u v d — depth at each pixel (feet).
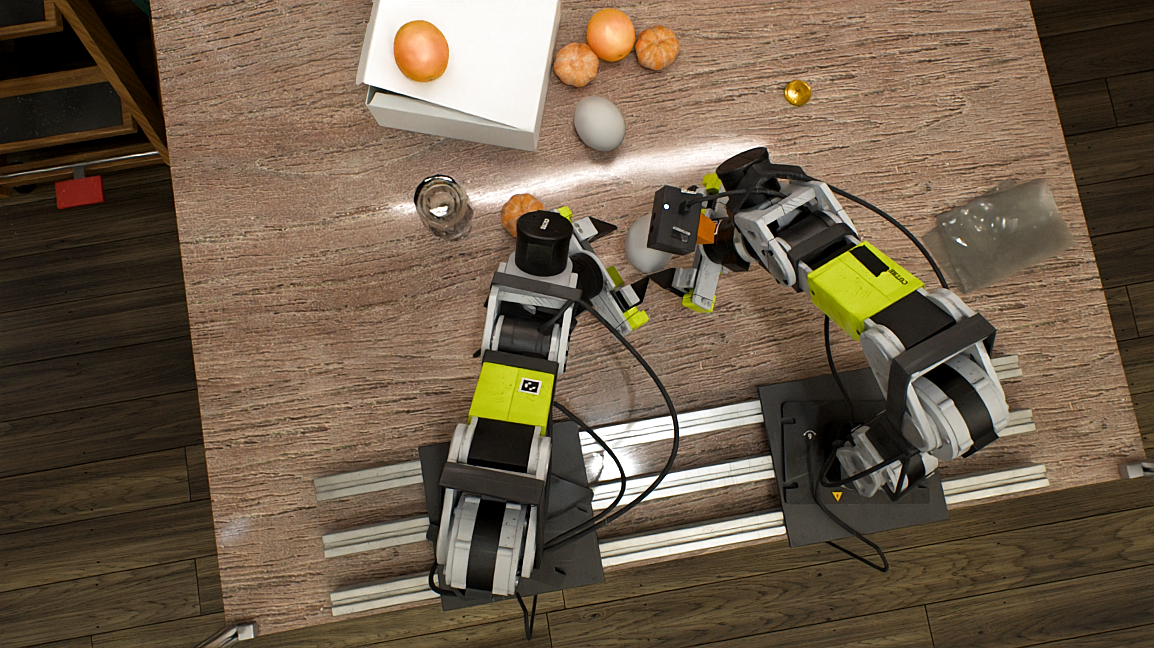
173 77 3.540
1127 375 5.989
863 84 3.551
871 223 3.478
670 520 3.327
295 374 3.390
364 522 3.321
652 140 3.517
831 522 3.212
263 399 3.378
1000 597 5.799
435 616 5.765
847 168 3.506
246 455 3.350
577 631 5.758
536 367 2.316
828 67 3.559
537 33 3.283
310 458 3.350
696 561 5.818
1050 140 3.524
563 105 3.533
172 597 5.773
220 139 3.508
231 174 3.490
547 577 3.154
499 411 2.170
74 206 5.589
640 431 3.287
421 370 3.395
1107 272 6.080
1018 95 3.548
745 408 3.283
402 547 3.309
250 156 3.500
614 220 3.474
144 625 5.763
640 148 3.512
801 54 3.566
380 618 5.762
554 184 3.492
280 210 3.473
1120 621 5.783
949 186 3.498
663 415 3.377
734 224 2.672
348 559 3.303
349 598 3.191
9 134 5.245
